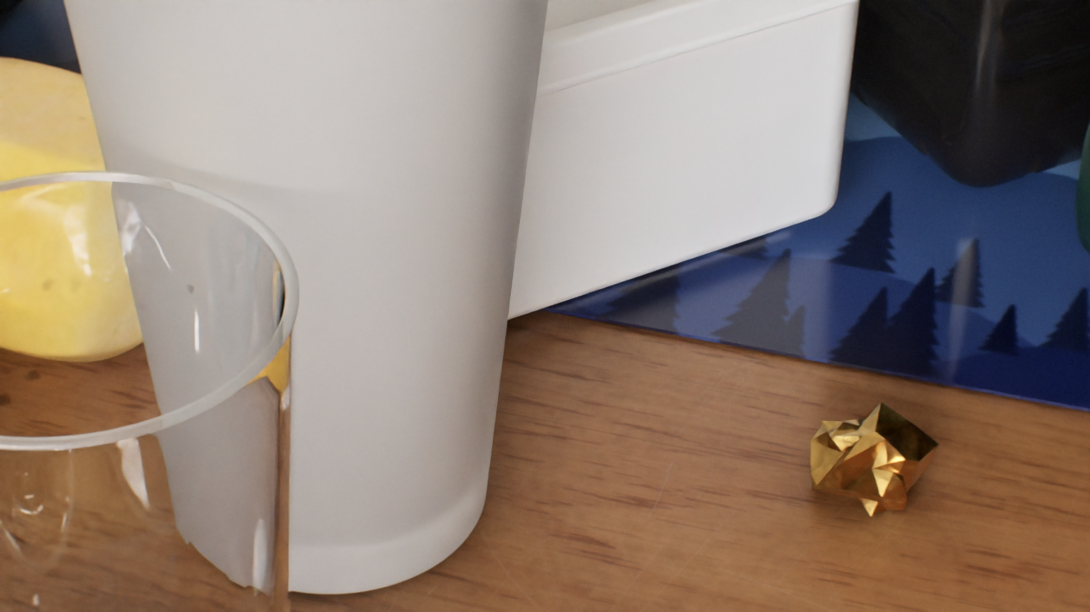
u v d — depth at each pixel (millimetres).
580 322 602
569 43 552
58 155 559
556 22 572
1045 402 578
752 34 580
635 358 592
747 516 551
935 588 534
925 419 575
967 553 542
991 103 618
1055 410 578
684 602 531
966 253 620
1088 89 628
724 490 557
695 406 579
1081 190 566
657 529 548
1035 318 601
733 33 572
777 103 595
